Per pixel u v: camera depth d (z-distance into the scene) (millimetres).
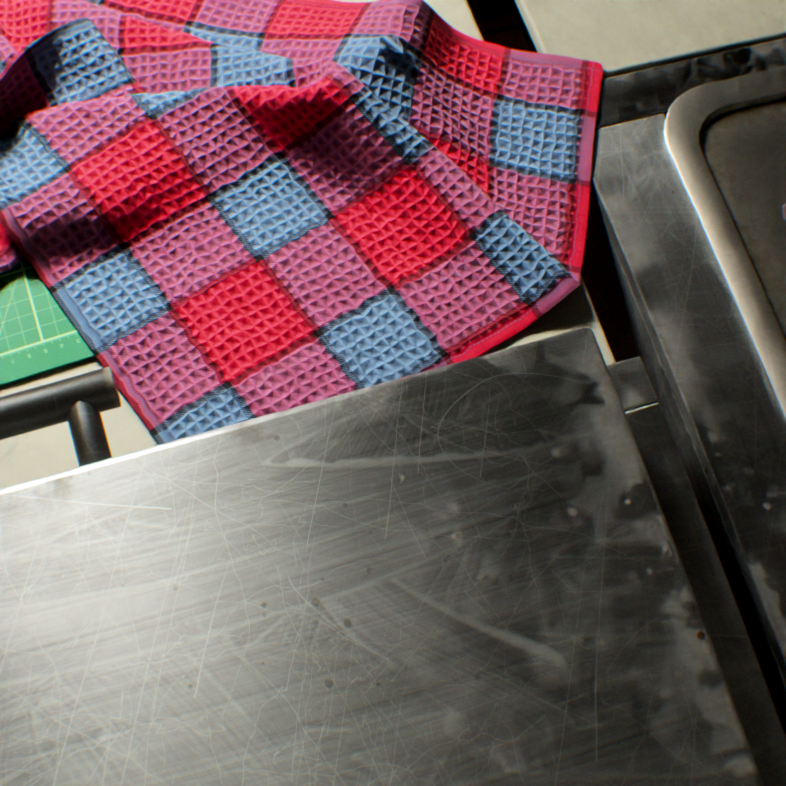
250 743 699
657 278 917
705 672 714
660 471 834
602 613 725
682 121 954
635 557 735
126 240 911
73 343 893
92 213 901
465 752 699
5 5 985
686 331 904
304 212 927
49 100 935
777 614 839
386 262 915
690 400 888
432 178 916
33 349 892
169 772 694
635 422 844
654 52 980
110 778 692
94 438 784
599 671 714
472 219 909
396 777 694
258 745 699
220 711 705
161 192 915
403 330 898
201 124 929
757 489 867
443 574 731
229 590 727
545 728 704
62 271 907
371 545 736
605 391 768
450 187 913
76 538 735
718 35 986
